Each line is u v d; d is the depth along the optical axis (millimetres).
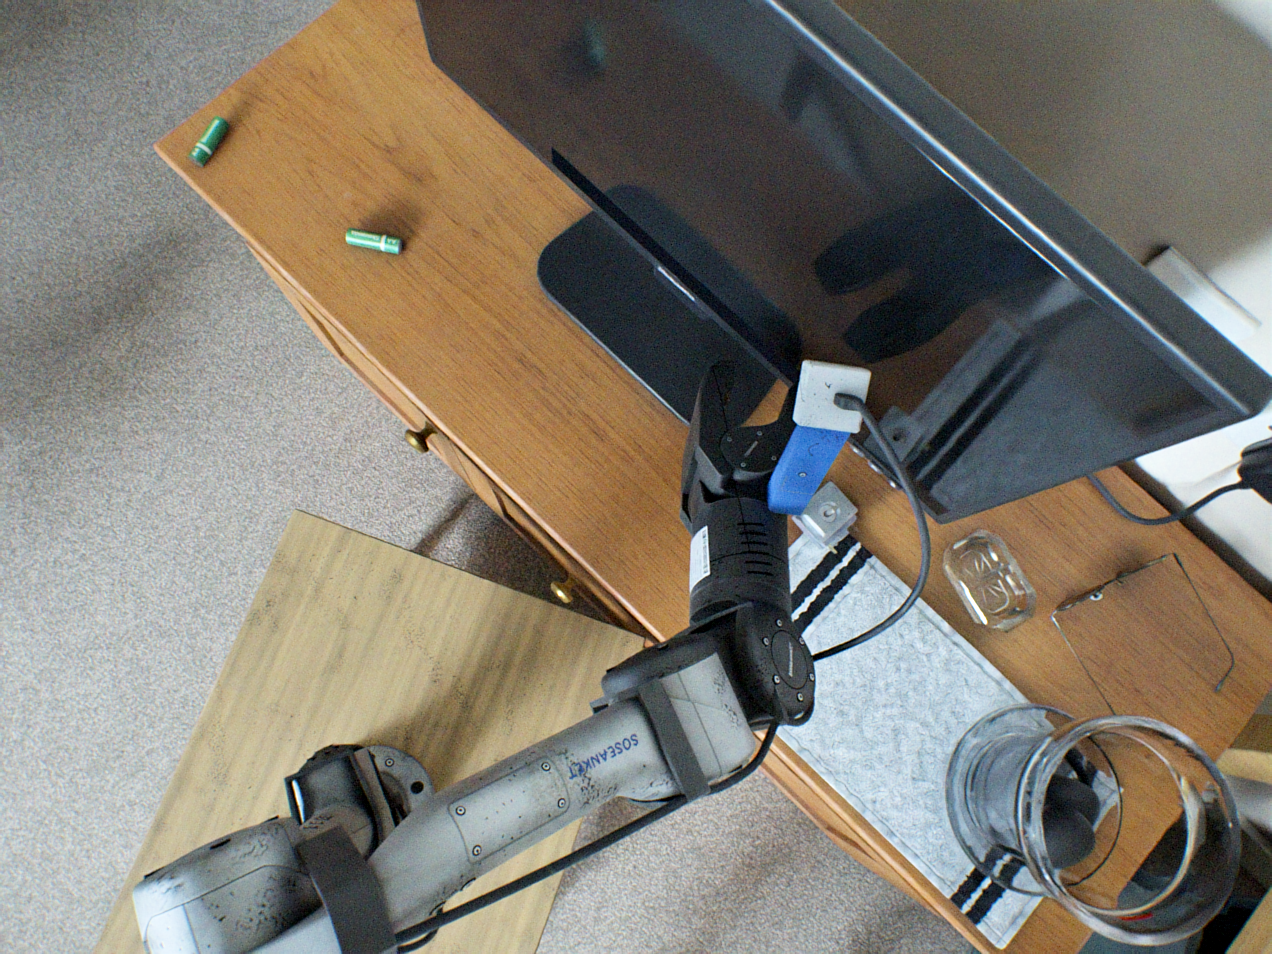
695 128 556
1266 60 499
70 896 1234
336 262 821
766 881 1305
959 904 742
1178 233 625
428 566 854
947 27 638
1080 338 440
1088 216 672
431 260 828
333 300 813
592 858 1294
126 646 1306
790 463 533
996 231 427
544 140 746
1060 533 819
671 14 486
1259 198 562
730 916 1292
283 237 822
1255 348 649
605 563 782
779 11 424
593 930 1274
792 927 1295
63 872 1239
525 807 385
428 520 1377
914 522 811
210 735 808
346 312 812
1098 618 805
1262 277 602
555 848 810
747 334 739
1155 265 646
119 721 1285
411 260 827
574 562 976
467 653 840
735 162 552
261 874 356
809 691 516
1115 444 484
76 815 1255
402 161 846
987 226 429
